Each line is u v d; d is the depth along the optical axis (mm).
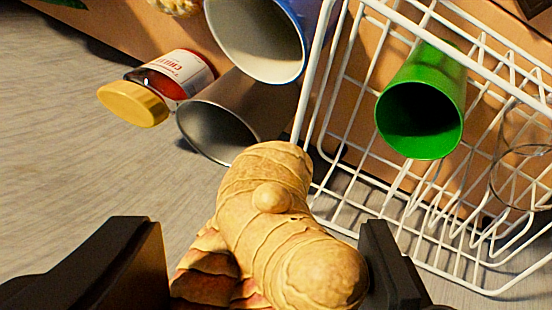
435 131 340
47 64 416
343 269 86
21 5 444
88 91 415
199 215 389
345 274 86
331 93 428
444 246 493
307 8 292
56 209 344
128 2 395
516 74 376
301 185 125
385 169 501
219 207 112
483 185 494
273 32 353
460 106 283
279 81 317
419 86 371
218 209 112
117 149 391
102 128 397
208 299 101
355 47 382
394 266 92
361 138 469
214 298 102
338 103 436
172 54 398
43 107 390
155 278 89
